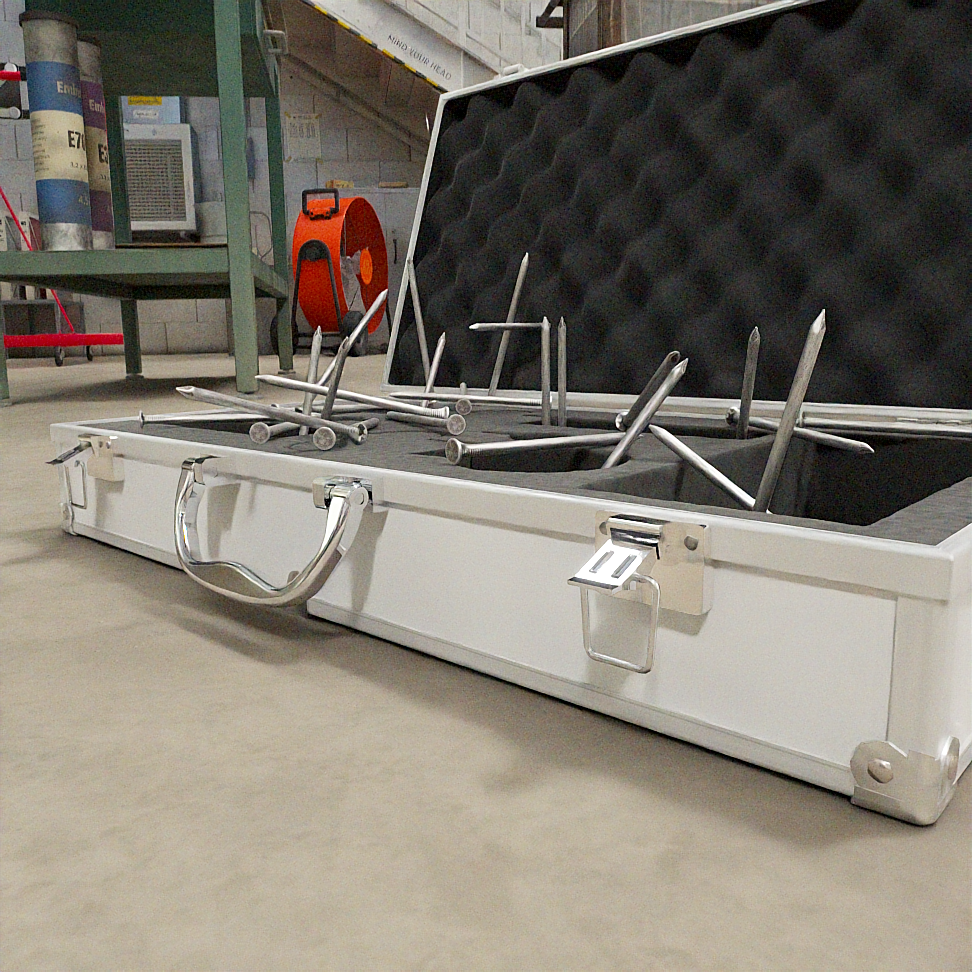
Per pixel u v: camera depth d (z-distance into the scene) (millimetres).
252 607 327
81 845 174
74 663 273
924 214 394
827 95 439
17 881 162
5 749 216
